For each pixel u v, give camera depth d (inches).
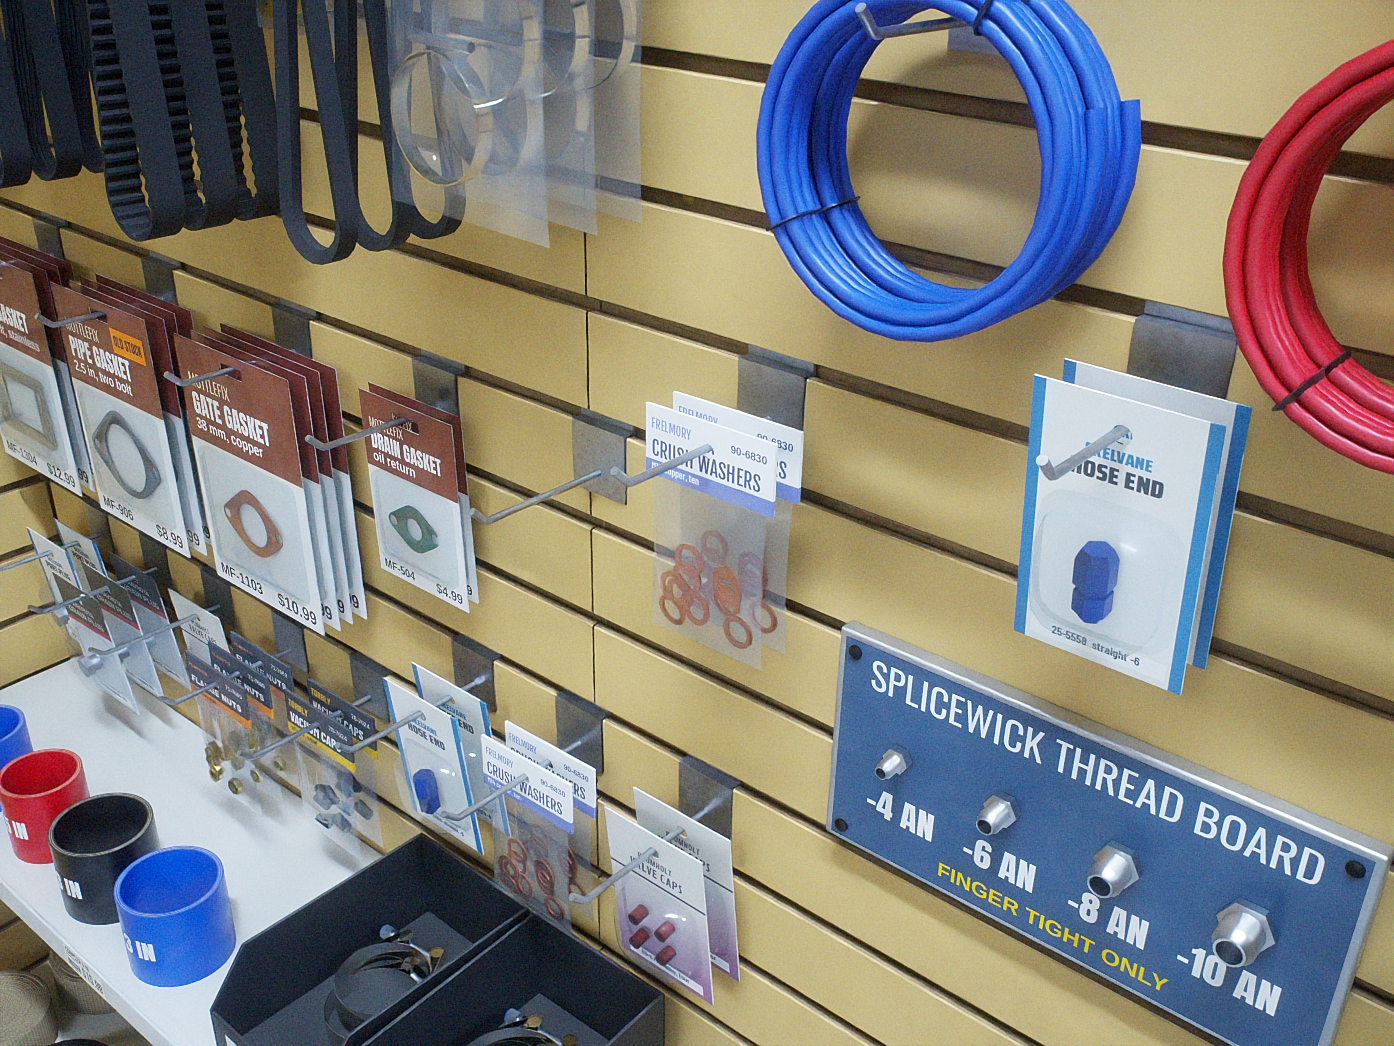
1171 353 24.20
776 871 36.34
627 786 39.34
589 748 39.75
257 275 42.60
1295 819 25.39
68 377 49.88
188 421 46.21
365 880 44.70
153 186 35.01
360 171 37.47
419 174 28.61
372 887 45.06
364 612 44.26
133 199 36.78
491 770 39.53
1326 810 25.43
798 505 31.31
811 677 32.97
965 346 26.99
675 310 31.68
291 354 41.44
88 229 49.72
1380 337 21.95
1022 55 21.28
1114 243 24.28
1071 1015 31.32
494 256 35.11
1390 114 20.76
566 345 34.51
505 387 37.45
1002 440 27.21
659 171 30.54
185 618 51.15
